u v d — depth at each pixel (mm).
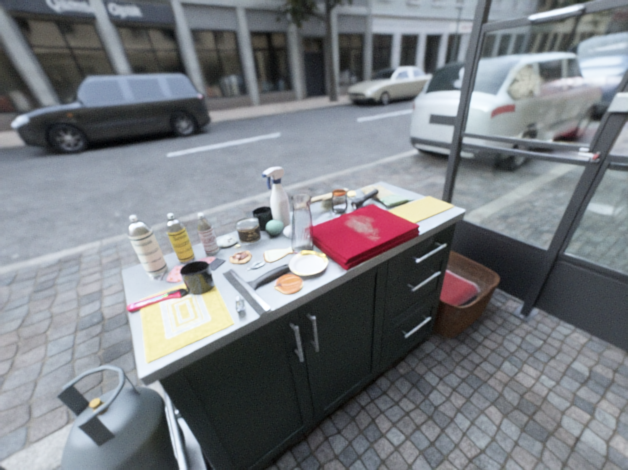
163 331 726
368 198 1320
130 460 941
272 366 921
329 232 1044
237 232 1075
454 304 1721
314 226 1090
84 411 986
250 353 835
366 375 1379
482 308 1771
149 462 1005
